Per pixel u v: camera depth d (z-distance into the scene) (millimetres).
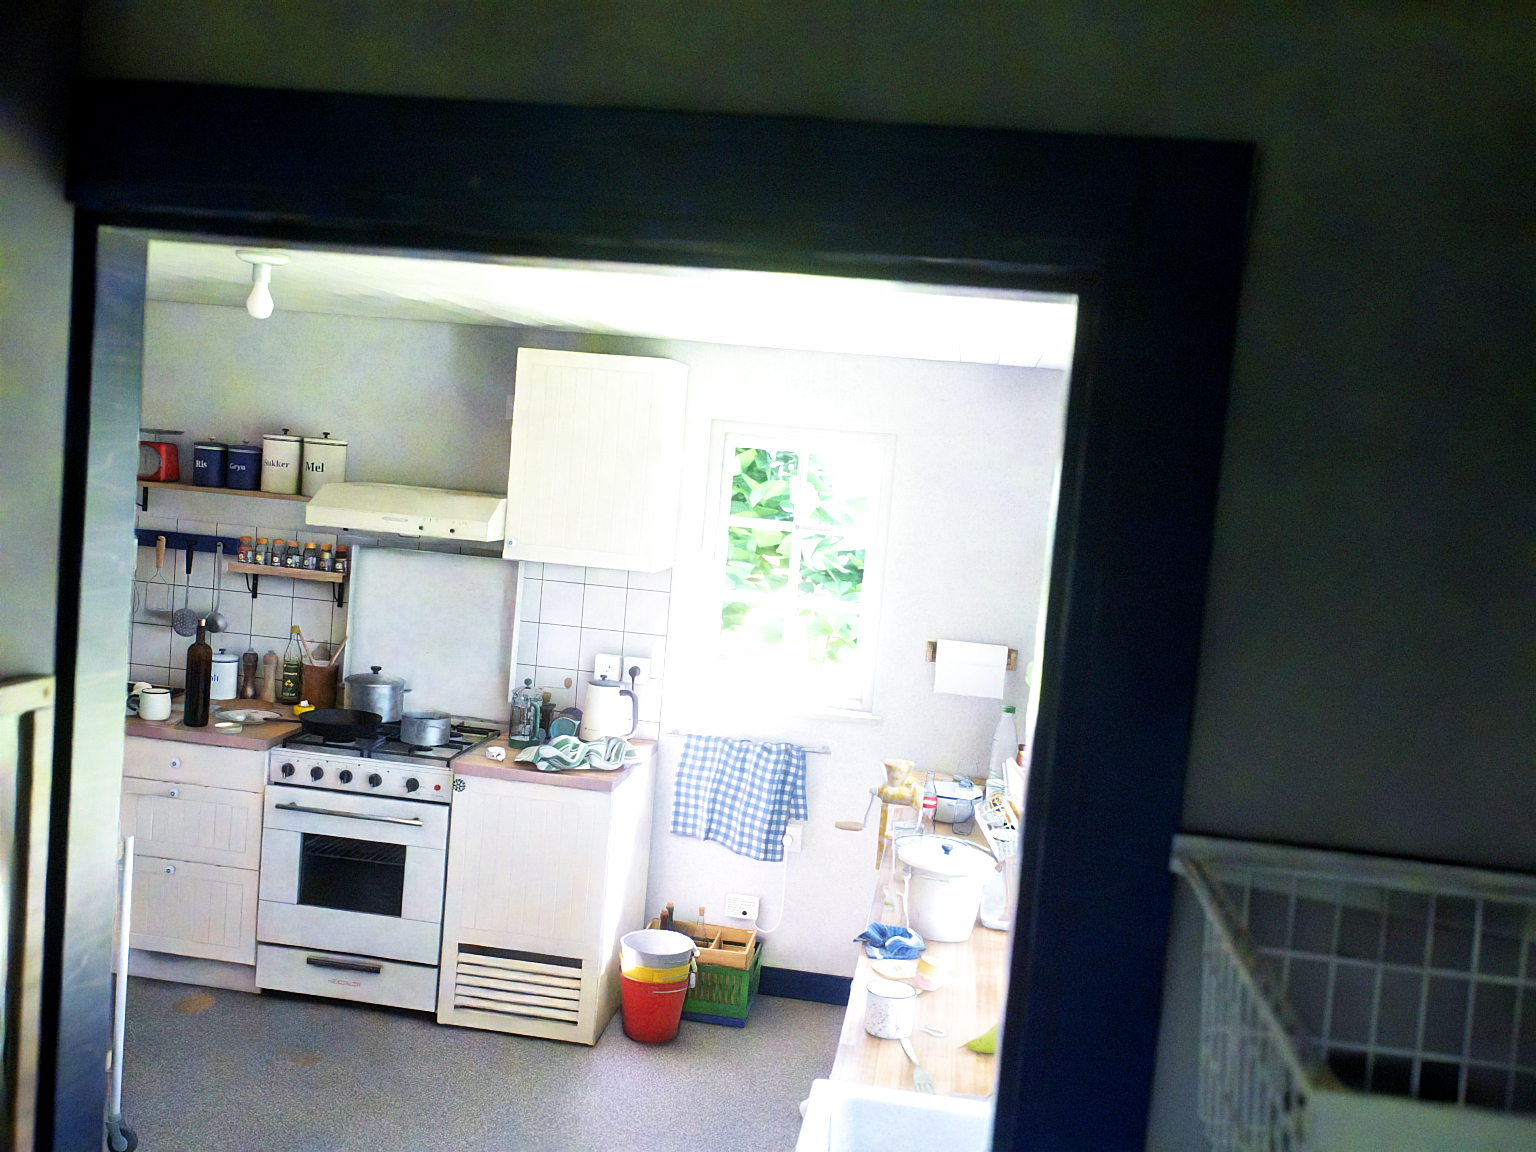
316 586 5227
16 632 1057
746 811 4991
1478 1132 562
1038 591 4883
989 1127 1101
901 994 2708
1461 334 950
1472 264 946
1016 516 4876
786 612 5126
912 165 979
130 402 1172
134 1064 4153
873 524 5057
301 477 5106
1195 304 960
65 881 1148
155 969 4771
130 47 1062
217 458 5120
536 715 4731
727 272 1050
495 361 5088
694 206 1001
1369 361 959
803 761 4999
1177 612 975
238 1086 4074
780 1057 4583
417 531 4667
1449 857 973
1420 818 974
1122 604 980
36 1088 1156
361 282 3844
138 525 5306
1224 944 782
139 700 5018
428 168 1025
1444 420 955
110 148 1057
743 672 5162
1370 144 950
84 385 1117
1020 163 969
